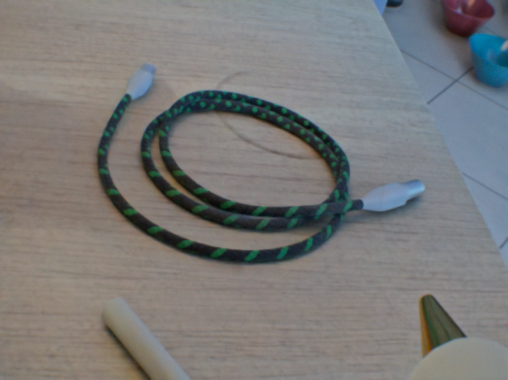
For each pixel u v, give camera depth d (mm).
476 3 2547
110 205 479
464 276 495
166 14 628
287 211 490
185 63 589
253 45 621
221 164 522
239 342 429
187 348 420
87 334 414
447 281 489
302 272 472
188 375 409
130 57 582
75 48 577
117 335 410
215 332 431
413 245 505
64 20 598
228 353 423
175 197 488
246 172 521
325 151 541
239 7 655
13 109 520
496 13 2661
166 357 398
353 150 557
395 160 559
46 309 419
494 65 2276
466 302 480
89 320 420
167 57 590
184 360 415
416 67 2329
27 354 398
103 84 555
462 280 492
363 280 477
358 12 686
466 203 542
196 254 466
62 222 463
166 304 437
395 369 436
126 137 522
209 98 556
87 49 579
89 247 454
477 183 2020
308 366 427
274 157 536
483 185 2019
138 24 612
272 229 489
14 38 572
